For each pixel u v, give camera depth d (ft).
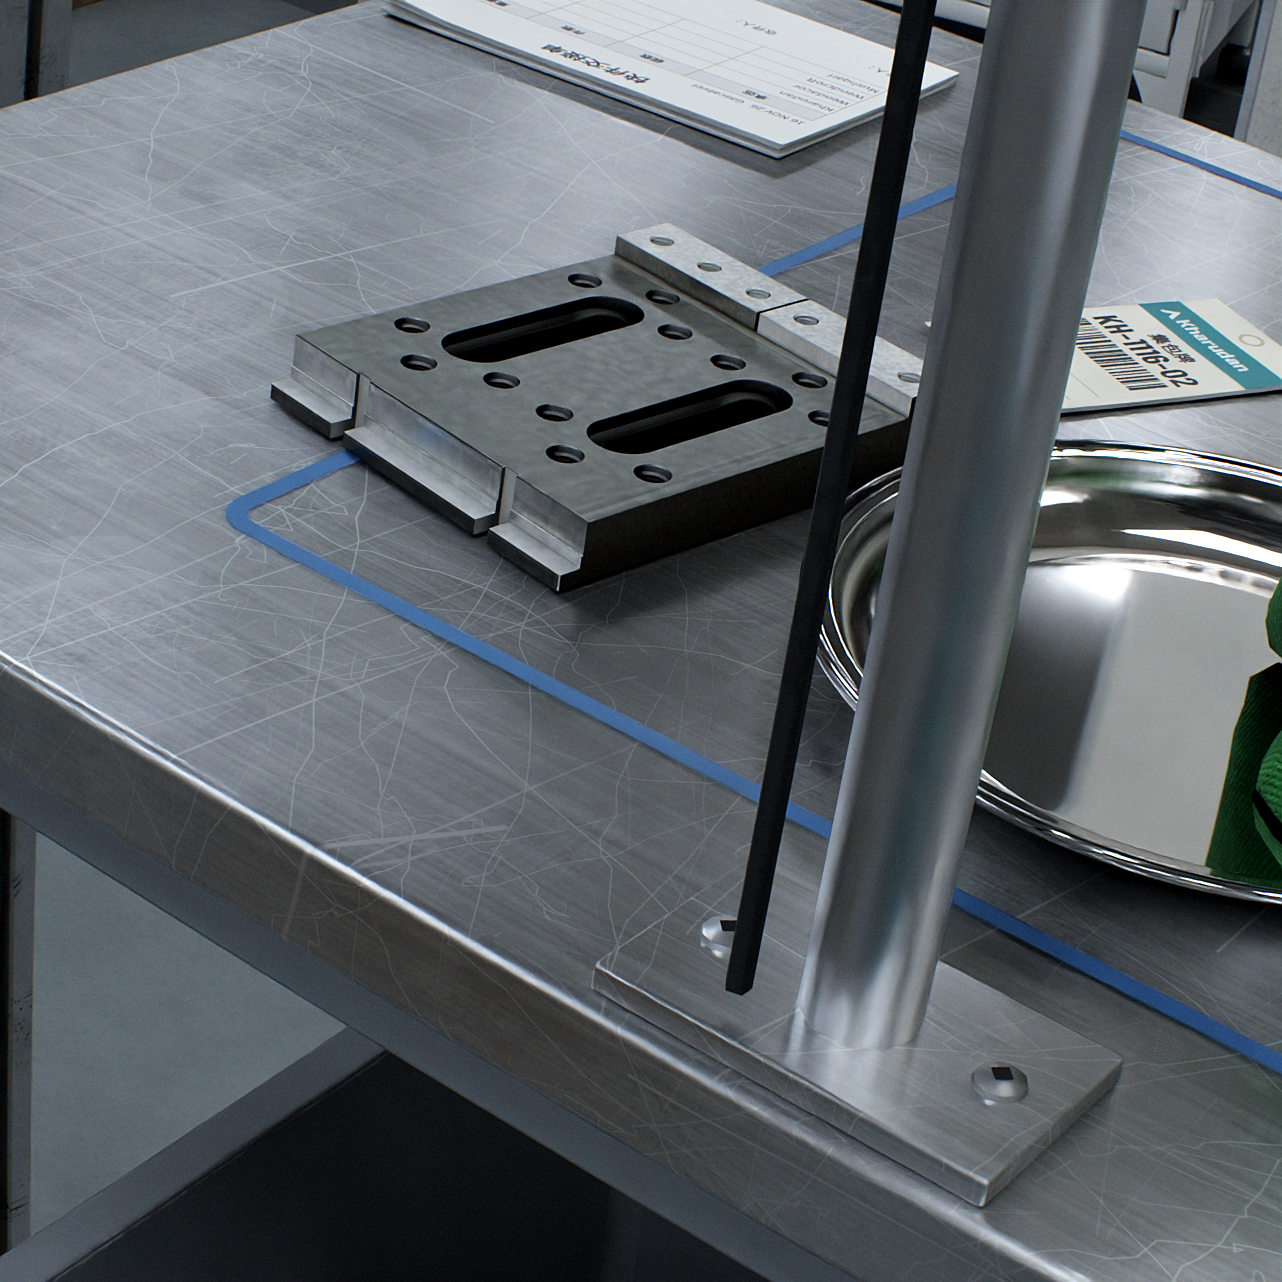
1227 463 2.245
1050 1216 1.551
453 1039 1.736
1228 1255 1.539
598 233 2.594
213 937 1.935
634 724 1.914
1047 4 1.331
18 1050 4.339
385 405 2.166
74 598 1.958
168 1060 5.369
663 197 2.684
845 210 2.716
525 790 1.835
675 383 2.236
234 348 2.308
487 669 1.950
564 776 1.854
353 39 2.942
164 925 5.715
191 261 2.437
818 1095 1.590
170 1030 5.444
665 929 1.696
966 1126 1.577
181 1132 5.204
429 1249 3.393
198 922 1.940
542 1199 3.580
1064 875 1.830
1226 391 2.470
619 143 2.786
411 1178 3.309
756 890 1.596
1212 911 1.817
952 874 1.581
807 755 1.911
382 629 1.976
